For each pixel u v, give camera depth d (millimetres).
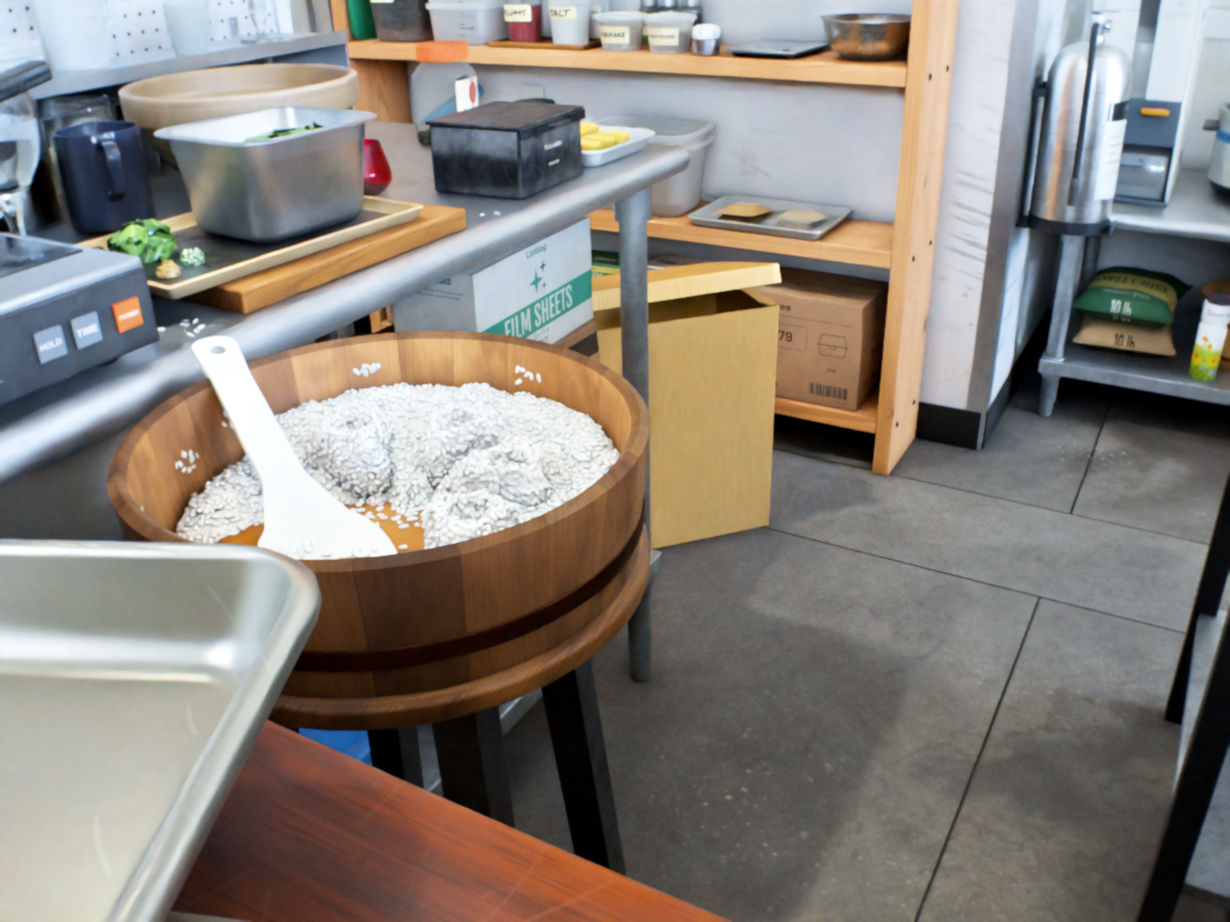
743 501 2298
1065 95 2249
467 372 857
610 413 771
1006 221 2392
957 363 2585
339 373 846
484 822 201
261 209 983
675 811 1615
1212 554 1609
